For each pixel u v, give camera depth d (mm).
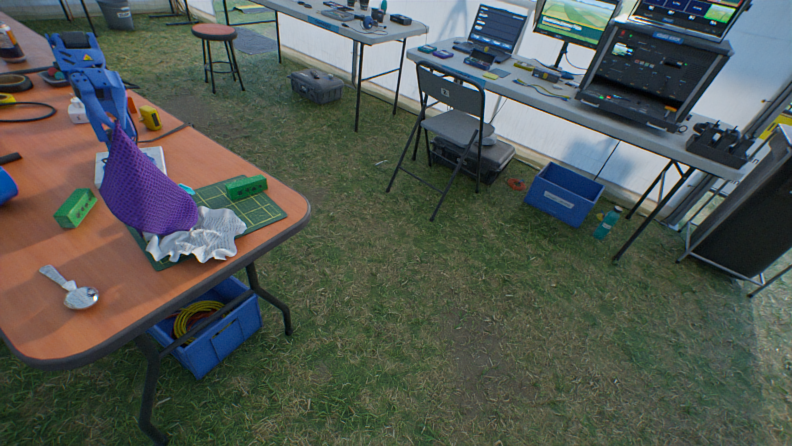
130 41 3483
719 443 1366
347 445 1167
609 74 1844
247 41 4002
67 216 713
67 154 908
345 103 3173
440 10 2665
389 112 3145
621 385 1488
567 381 1463
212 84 2876
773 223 1830
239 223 798
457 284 1768
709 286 2056
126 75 2921
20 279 631
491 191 2457
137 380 1216
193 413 1157
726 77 1965
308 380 1305
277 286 1593
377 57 3187
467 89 1679
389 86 3270
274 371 1295
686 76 1676
